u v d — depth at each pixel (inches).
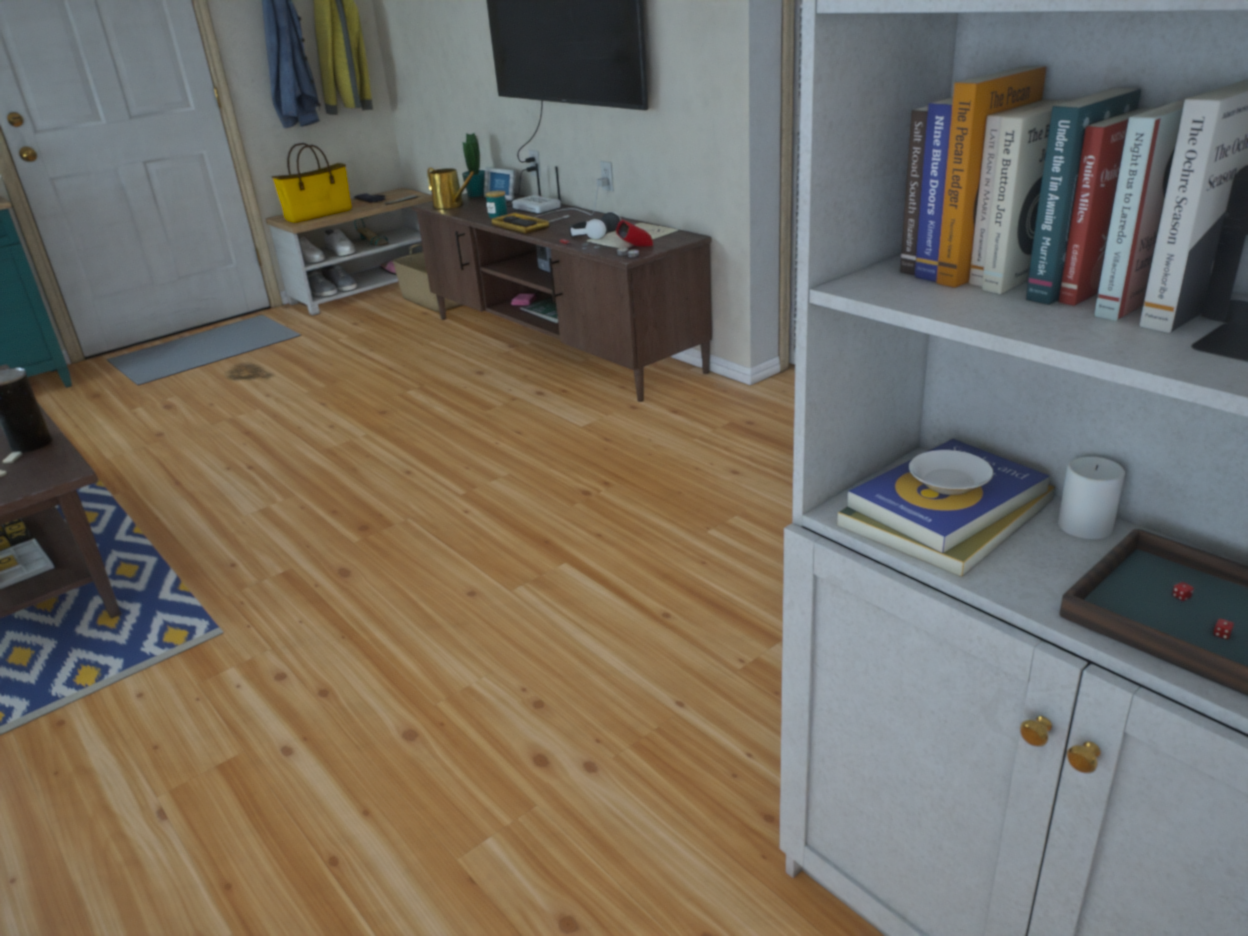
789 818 64.74
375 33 190.99
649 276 134.47
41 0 154.69
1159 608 44.08
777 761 78.47
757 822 73.22
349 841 74.43
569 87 147.87
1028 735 44.41
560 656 92.16
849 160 46.43
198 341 180.00
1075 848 46.38
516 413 141.87
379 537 113.80
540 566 105.96
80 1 158.01
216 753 83.96
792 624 56.91
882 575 49.72
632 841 72.50
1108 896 46.30
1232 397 34.29
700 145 134.93
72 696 91.83
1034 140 42.43
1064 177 40.69
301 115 184.05
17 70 155.85
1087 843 45.70
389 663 93.09
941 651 48.89
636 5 130.84
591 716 84.64
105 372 169.57
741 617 95.44
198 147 176.87
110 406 155.57
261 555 112.16
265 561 110.95
